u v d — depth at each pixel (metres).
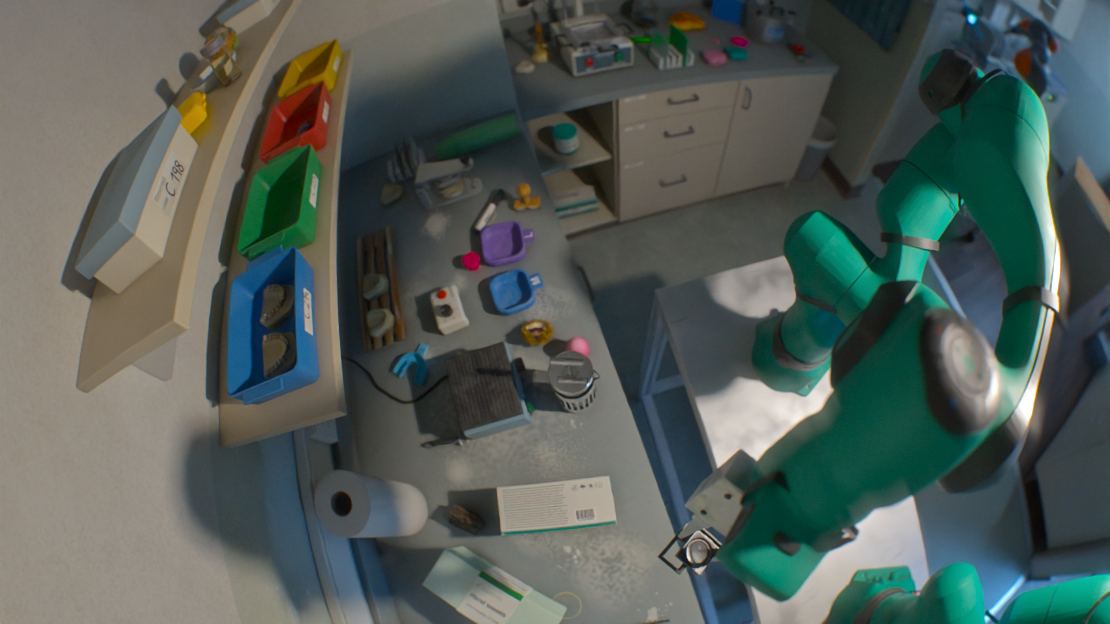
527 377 0.883
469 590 0.633
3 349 0.111
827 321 0.623
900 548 0.646
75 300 0.235
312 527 0.585
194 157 0.315
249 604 0.368
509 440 0.833
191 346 0.452
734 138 1.645
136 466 0.284
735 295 0.921
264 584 0.419
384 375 0.911
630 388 1.770
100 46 0.211
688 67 1.322
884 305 0.231
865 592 0.568
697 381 0.854
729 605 1.366
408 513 0.702
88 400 0.235
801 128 1.666
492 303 0.957
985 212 0.245
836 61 1.651
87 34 0.171
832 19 1.504
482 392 0.783
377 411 0.878
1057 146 1.974
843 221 2.008
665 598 0.682
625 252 2.028
